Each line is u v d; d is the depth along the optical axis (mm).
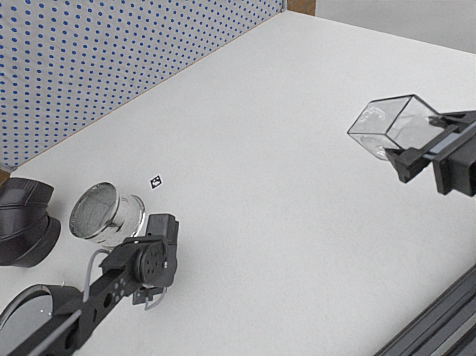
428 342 327
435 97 615
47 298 511
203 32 1131
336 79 783
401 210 468
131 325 486
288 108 765
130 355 452
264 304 437
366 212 486
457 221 427
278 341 397
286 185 584
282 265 471
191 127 862
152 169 780
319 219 506
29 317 487
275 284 453
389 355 330
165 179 730
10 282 659
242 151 705
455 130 261
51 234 692
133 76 1090
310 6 1419
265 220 543
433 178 488
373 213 480
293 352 382
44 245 667
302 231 501
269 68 955
